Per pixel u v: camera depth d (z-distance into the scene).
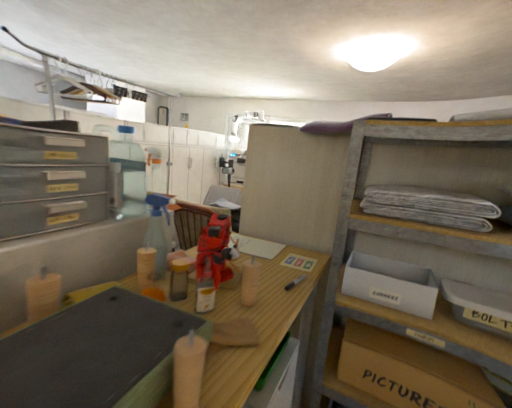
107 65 3.687
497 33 2.072
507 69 2.781
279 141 1.376
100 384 0.439
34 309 0.636
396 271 1.120
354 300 0.990
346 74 2.939
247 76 3.412
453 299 0.898
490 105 3.767
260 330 0.729
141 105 4.754
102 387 0.434
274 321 0.771
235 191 3.092
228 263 1.110
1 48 3.911
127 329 0.554
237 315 0.782
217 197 3.087
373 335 1.053
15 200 0.695
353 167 0.893
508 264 1.102
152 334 0.546
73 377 0.450
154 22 2.132
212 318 0.758
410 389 0.959
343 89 3.618
